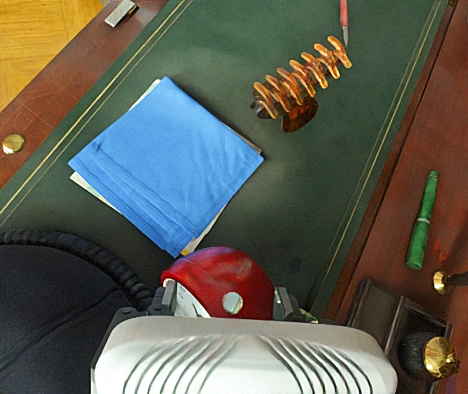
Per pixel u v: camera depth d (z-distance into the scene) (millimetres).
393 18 548
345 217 427
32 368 212
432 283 428
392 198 451
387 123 484
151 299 323
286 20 496
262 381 112
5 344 212
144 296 318
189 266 291
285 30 490
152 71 424
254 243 392
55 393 214
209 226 382
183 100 401
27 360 213
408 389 372
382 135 476
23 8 1241
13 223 342
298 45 487
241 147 407
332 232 417
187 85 429
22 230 315
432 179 459
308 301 387
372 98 490
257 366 112
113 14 428
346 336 125
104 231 359
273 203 411
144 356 113
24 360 211
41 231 318
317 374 116
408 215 449
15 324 219
